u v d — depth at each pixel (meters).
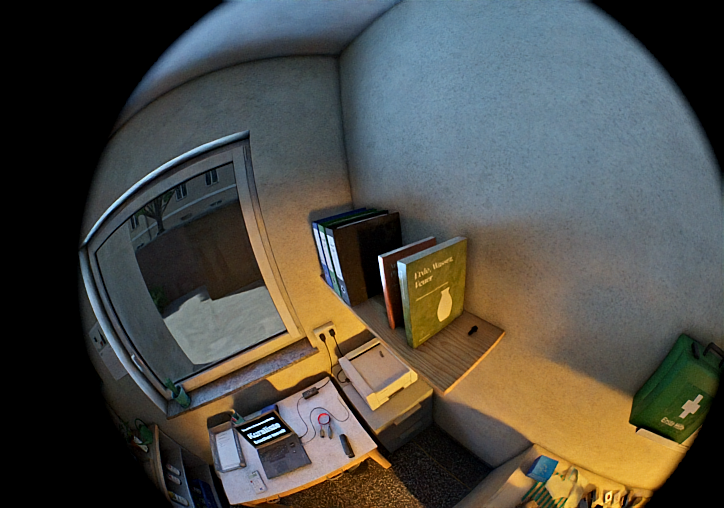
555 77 0.209
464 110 0.425
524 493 0.412
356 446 0.837
